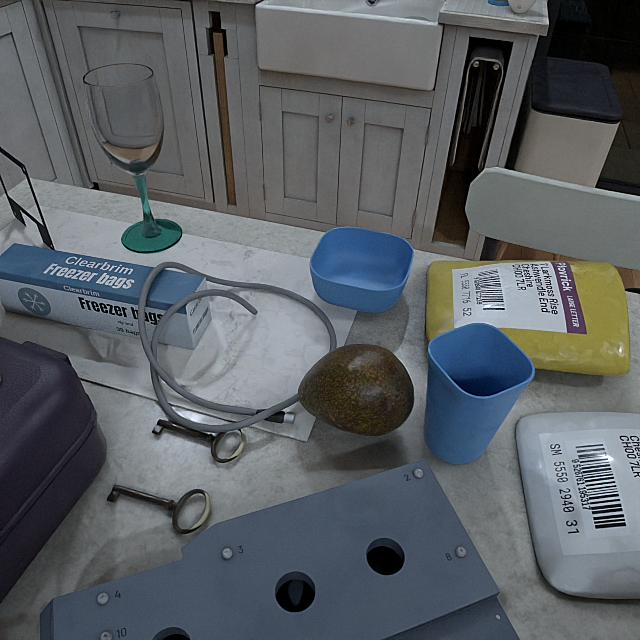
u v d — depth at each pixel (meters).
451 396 0.368
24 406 0.327
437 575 0.306
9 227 0.656
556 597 0.352
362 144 1.870
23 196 0.715
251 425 0.449
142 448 0.432
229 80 1.858
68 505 0.372
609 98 1.709
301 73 1.744
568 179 1.781
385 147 1.860
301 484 0.412
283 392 0.475
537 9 1.565
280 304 0.561
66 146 2.199
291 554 0.313
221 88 1.897
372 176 1.947
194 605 0.291
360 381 0.397
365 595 0.297
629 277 2.124
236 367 0.496
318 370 0.425
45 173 2.130
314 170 2.001
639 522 0.358
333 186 2.012
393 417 0.404
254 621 0.286
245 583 0.300
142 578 0.300
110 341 0.516
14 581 0.336
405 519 0.331
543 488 0.399
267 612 0.289
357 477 0.417
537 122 1.697
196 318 0.501
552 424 0.440
